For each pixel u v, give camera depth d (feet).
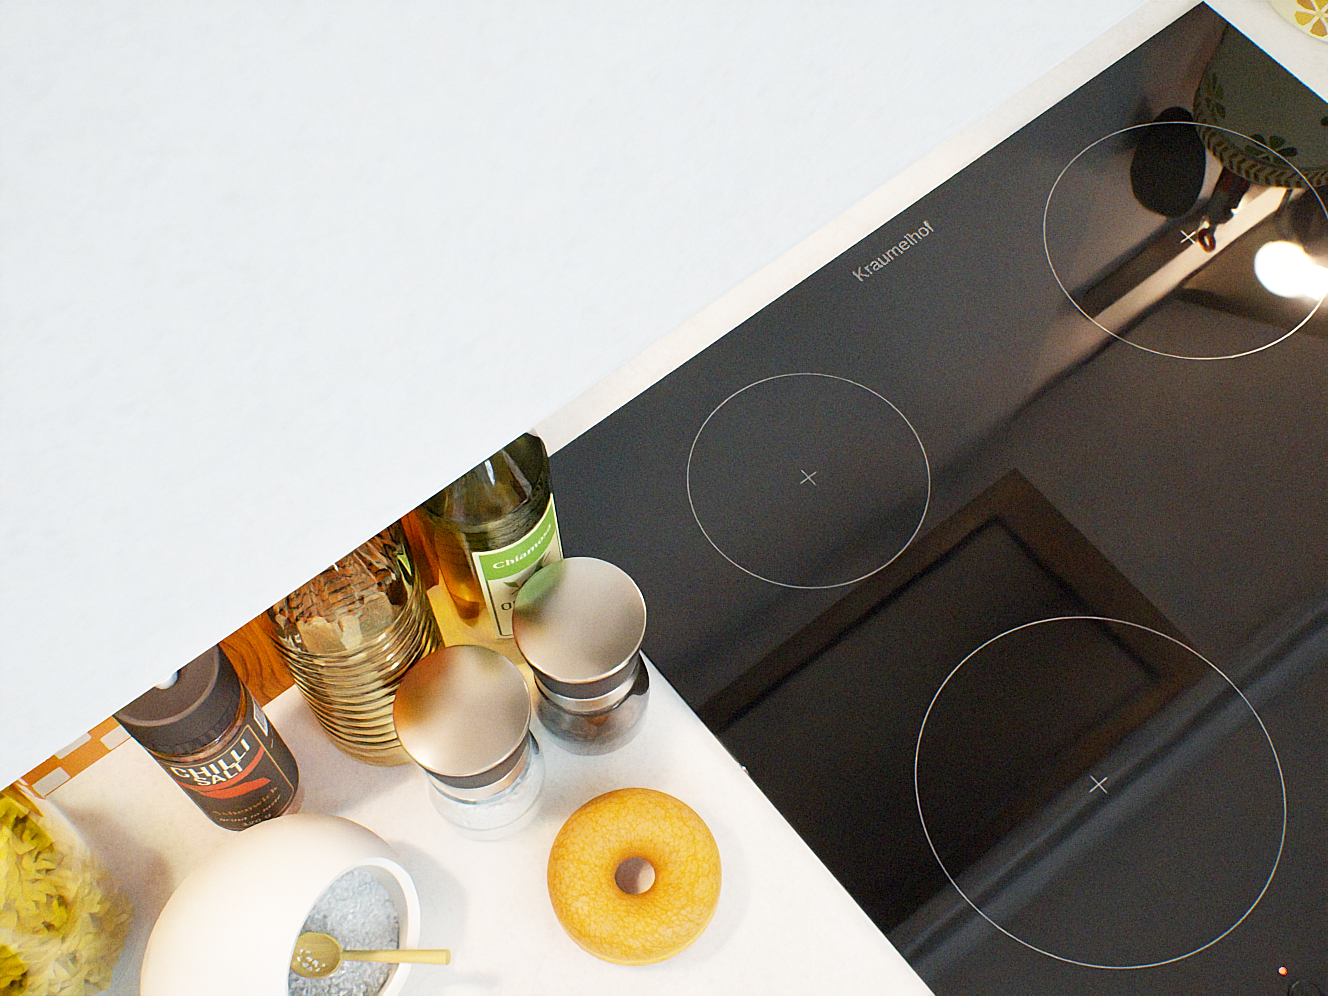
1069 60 4.028
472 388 0.829
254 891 2.841
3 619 0.723
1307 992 3.137
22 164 0.555
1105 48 4.041
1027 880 3.228
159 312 0.646
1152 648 3.413
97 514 0.712
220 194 0.622
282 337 0.705
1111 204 3.844
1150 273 3.769
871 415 3.636
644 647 3.429
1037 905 3.209
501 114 0.692
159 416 0.691
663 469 3.590
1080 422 3.622
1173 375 3.664
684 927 3.095
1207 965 3.162
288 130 0.620
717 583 3.483
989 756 3.327
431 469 0.859
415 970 3.192
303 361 0.726
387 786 3.336
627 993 3.169
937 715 3.362
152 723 2.663
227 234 0.639
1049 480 3.567
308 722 3.391
